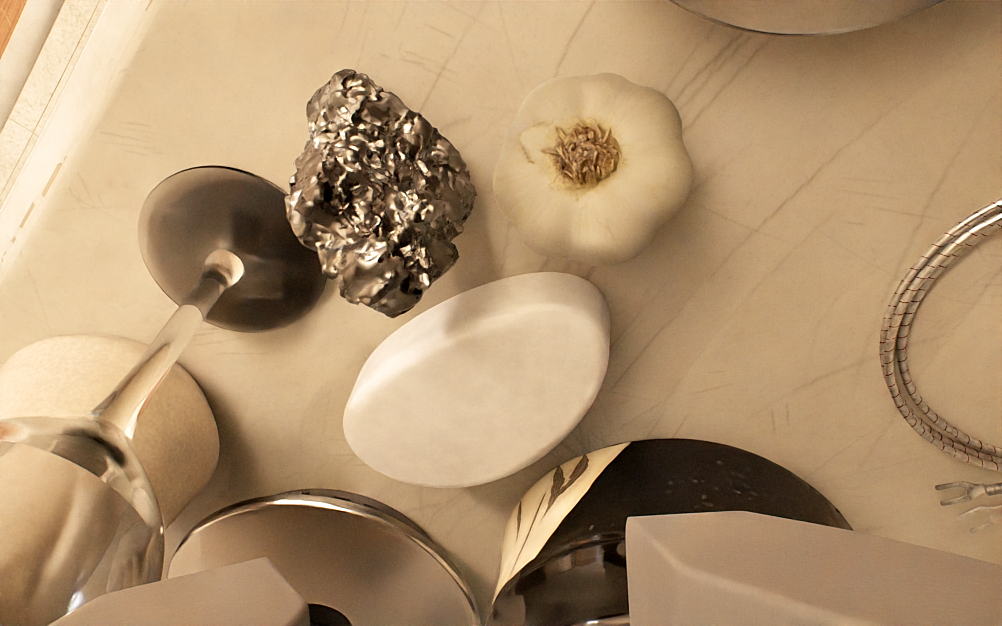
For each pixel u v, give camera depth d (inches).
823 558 2.85
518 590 11.20
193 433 12.37
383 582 13.37
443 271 9.61
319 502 12.88
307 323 12.41
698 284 11.38
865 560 2.81
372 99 10.06
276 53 10.49
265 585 3.09
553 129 9.42
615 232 9.29
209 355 12.89
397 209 9.42
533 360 10.76
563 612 10.30
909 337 11.42
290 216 9.35
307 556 13.27
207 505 14.45
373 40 10.27
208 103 10.92
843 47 9.74
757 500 11.22
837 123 10.15
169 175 11.48
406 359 10.88
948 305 11.14
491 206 11.16
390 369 11.00
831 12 8.65
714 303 11.49
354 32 10.26
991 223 10.30
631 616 3.89
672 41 9.89
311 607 14.82
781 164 10.46
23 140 52.53
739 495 11.20
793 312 11.43
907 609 2.31
